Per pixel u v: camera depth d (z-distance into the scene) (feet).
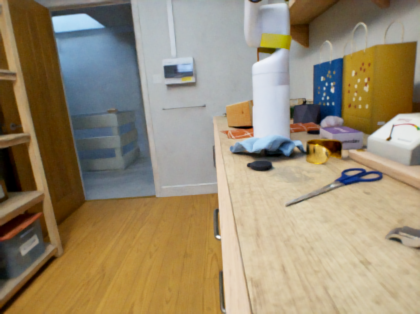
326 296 0.497
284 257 0.628
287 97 1.975
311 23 4.533
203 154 8.571
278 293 0.516
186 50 7.832
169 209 7.814
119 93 14.753
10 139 4.530
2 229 4.608
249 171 1.357
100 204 8.630
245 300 0.504
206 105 8.207
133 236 6.376
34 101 6.627
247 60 7.895
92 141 12.378
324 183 1.098
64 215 7.572
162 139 8.459
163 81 8.041
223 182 1.215
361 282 0.525
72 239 6.439
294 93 5.781
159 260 5.326
